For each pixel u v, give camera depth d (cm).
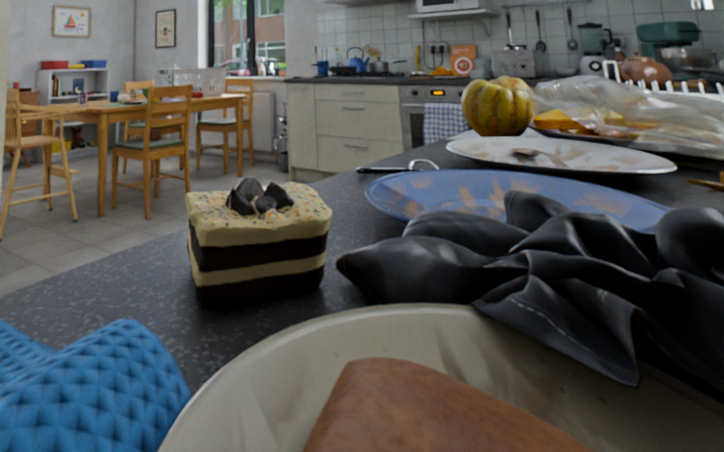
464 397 14.4
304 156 439.4
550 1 378.2
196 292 25.0
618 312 17.4
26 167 550.1
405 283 23.1
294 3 533.6
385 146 391.5
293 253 25.5
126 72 699.0
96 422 14.4
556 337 18.1
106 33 680.7
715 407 17.8
